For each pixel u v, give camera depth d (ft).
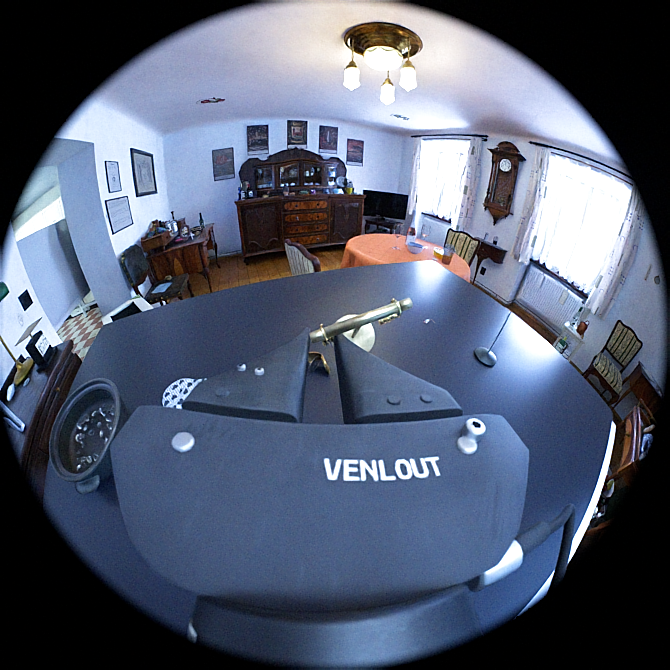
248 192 8.575
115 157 2.786
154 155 5.402
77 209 2.397
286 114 7.154
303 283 2.450
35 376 0.789
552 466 0.752
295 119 7.806
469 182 7.493
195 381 1.305
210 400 0.195
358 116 7.480
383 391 0.237
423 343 1.704
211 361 1.476
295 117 7.652
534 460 0.829
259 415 0.196
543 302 6.631
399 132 9.477
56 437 0.525
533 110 2.020
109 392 0.924
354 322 0.402
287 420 0.199
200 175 7.996
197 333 1.718
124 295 4.563
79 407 0.808
